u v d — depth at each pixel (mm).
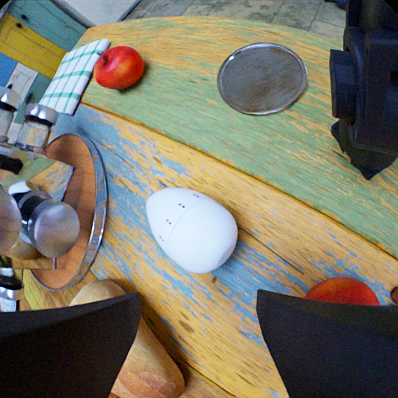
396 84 56
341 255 170
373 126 72
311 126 194
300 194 192
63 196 264
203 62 254
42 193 231
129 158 279
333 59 77
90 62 339
